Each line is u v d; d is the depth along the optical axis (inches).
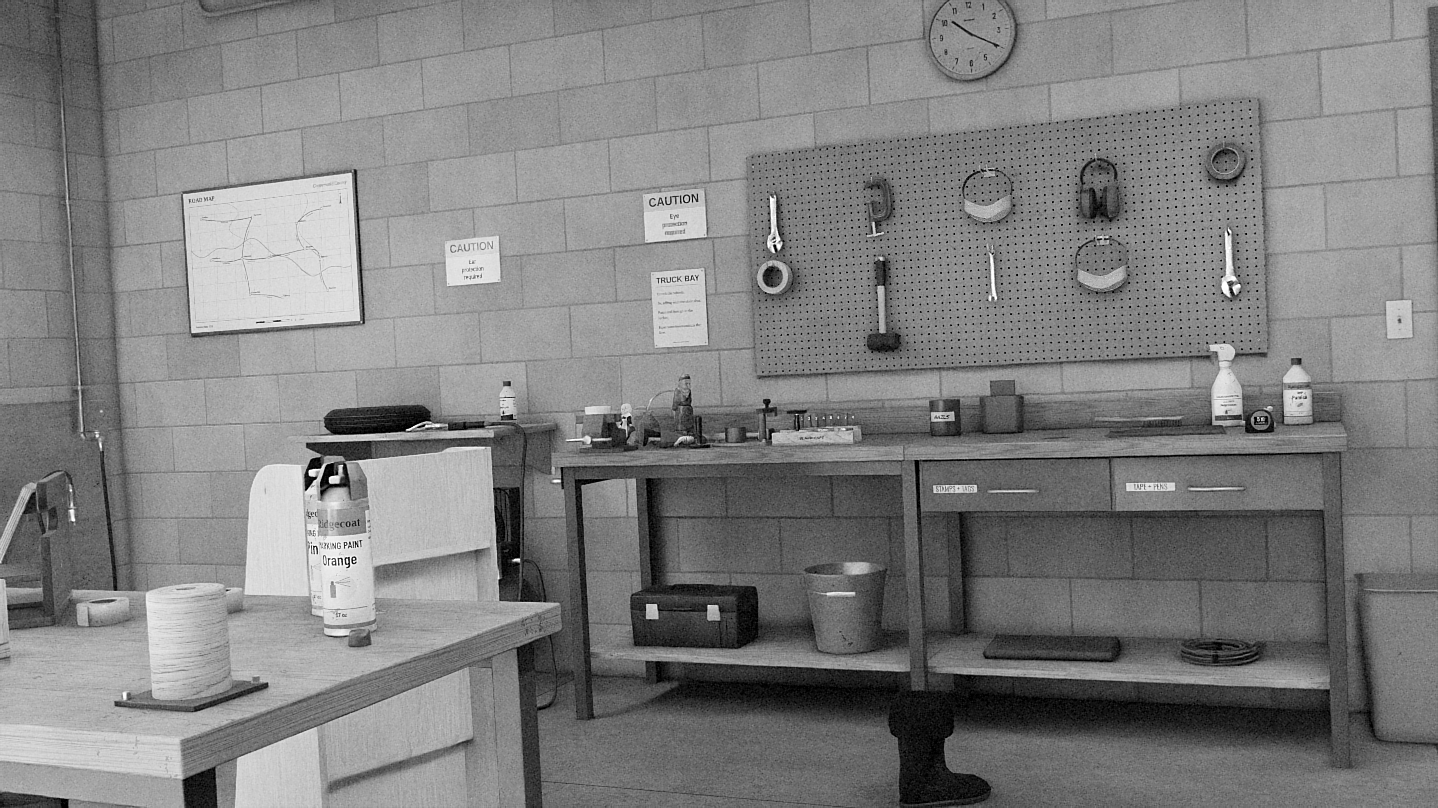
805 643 179.89
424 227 214.24
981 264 179.18
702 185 195.27
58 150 231.06
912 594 161.54
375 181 217.48
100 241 238.62
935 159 180.89
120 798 53.63
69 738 52.66
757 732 169.93
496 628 70.27
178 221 234.00
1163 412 171.17
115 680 61.33
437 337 214.29
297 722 56.29
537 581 209.30
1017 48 176.89
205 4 229.38
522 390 208.68
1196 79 168.50
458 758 129.34
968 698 181.37
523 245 207.36
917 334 183.02
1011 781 145.44
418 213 214.56
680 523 199.27
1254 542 168.50
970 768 150.74
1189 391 170.65
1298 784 139.51
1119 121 171.45
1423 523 160.99
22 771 55.73
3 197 220.87
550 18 203.62
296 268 223.88
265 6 223.31
